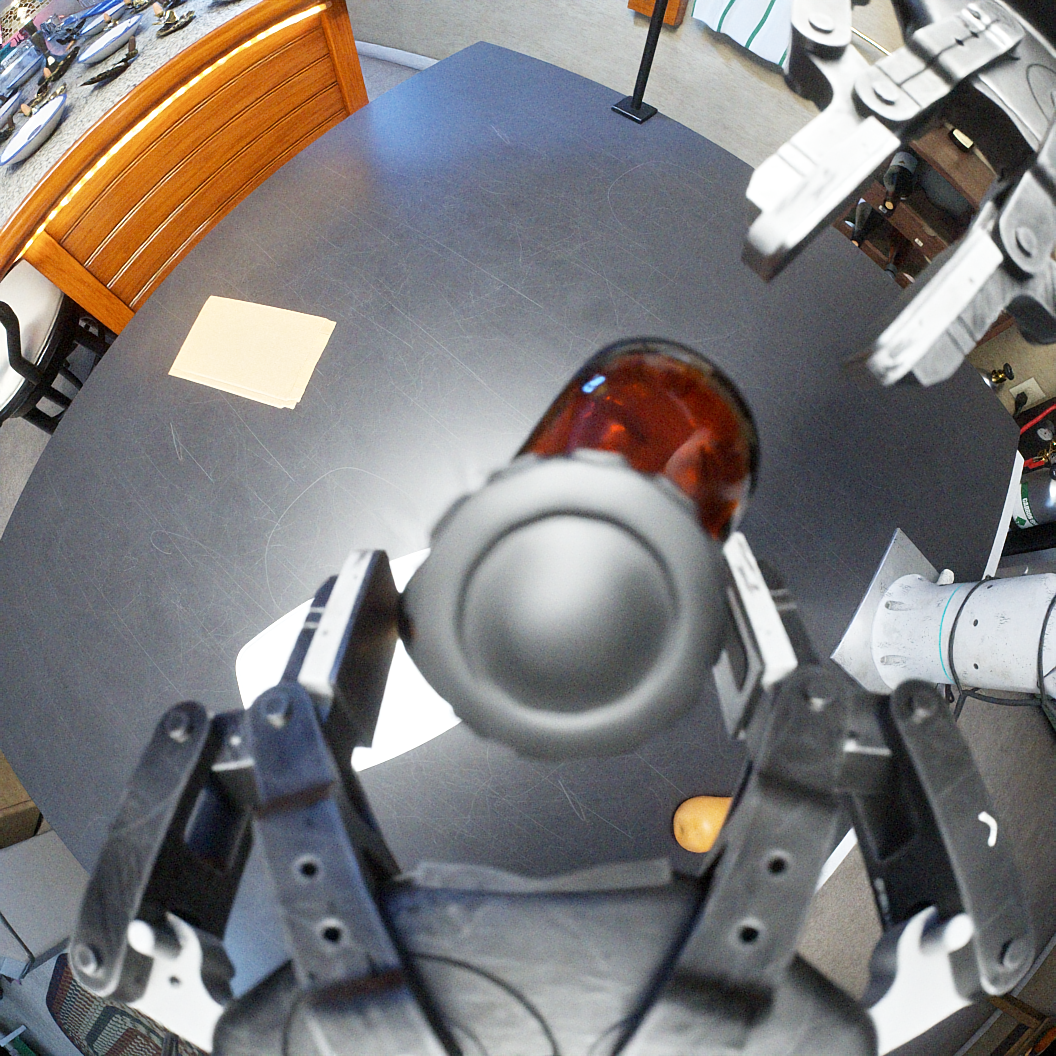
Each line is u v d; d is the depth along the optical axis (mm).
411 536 575
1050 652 271
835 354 631
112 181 466
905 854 51
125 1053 817
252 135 633
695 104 1173
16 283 567
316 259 627
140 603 549
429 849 520
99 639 538
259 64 515
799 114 970
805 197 63
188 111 484
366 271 625
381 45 1561
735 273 644
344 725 84
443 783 534
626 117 689
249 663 535
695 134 692
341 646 85
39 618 535
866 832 63
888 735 62
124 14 431
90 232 493
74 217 444
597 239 643
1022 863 1160
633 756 545
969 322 60
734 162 684
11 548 547
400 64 1637
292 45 525
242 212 642
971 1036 876
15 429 1334
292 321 608
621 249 641
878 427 617
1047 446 917
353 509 577
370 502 579
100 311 606
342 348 607
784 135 1073
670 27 940
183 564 560
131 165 473
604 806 535
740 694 83
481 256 632
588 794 536
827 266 657
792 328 634
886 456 611
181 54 354
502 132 675
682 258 643
